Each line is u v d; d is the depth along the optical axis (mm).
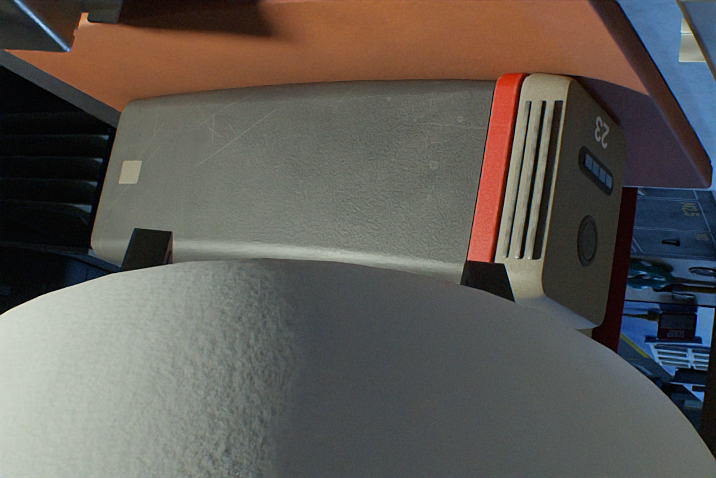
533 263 251
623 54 246
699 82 273
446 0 237
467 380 64
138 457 55
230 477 53
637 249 1041
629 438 65
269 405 59
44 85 387
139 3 281
